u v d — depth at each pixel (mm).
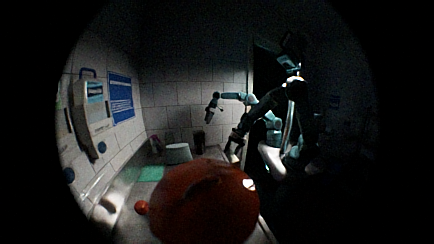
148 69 583
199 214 133
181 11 506
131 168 411
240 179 229
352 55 453
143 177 453
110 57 260
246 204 158
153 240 154
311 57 1053
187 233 98
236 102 863
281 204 679
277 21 743
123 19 234
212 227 112
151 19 455
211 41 657
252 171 1590
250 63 787
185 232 99
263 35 741
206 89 756
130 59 435
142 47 515
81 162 122
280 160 505
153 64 585
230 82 798
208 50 673
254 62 2861
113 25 189
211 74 734
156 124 709
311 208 661
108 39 202
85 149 154
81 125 128
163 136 750
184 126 783
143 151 589
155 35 518
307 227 453
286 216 594
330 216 397
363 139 379
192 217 126
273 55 2126
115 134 346
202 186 196
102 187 183
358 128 579
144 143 622
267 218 614
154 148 655
